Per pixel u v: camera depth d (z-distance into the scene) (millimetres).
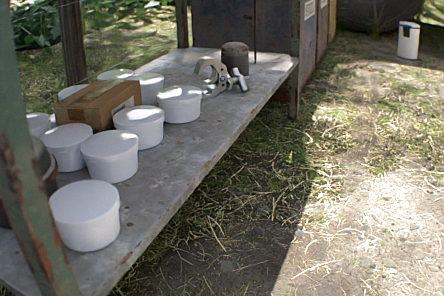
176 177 757
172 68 1449
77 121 861
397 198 1136
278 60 1517
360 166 1316
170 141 897
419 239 953
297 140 1517
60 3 1256
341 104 1854
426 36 3659
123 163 724
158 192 711
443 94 2003
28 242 374
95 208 549
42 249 380
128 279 876
